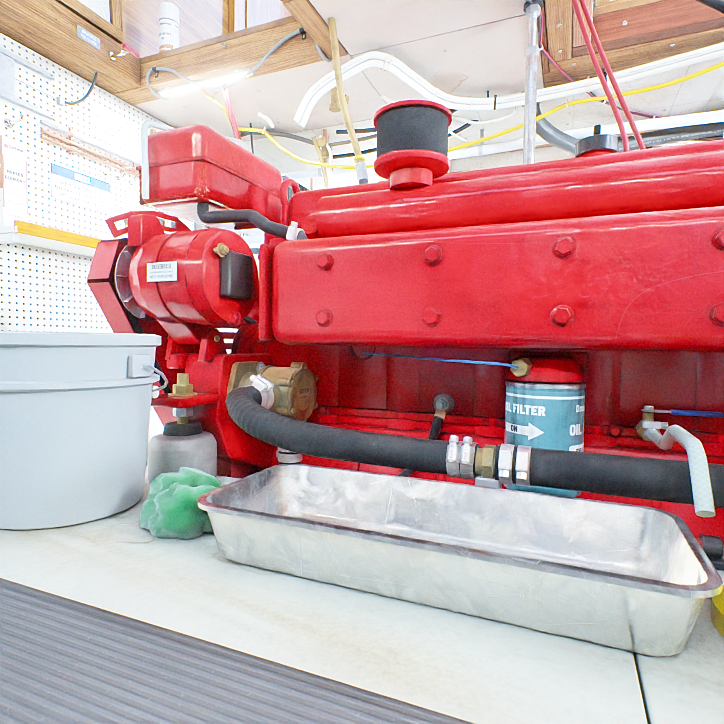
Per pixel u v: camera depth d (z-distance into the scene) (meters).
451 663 0.284
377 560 0.349
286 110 1.719
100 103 1.577
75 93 1.496
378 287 0.588
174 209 0.782
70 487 0.479
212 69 1.461
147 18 1.760
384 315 0.587
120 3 1.506
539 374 0.564
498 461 0.472
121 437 0.512
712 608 0.333
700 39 1.284
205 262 0.616
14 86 1.322
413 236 0.572
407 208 0.674
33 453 0.463
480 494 0.453
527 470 0.459
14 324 1.351
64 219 1.475
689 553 0.325
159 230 0.701
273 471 0.513
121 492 0.520
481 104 1.560
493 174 0.725
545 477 0.463
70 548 0.434
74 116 1.495
